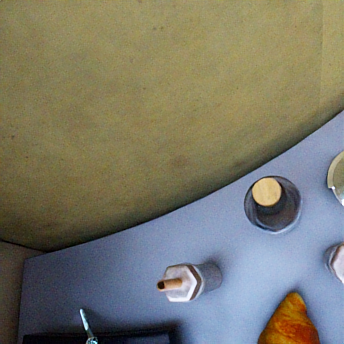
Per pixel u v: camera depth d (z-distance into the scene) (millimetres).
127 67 111
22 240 132
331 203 153
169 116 140
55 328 74
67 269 121
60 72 94
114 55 105
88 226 164
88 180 134
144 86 121
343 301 87
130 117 126
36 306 86
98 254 137
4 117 86
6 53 76
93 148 123
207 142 171
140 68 115
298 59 173
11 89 83
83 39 94
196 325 88
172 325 88
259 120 189
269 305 96
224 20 125
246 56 146
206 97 147
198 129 159
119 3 95
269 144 222
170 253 140
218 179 214
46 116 99
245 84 158
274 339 67
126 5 97
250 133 193
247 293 106
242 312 95
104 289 110
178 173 177
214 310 98
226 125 171
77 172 126
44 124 100
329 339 68
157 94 127
